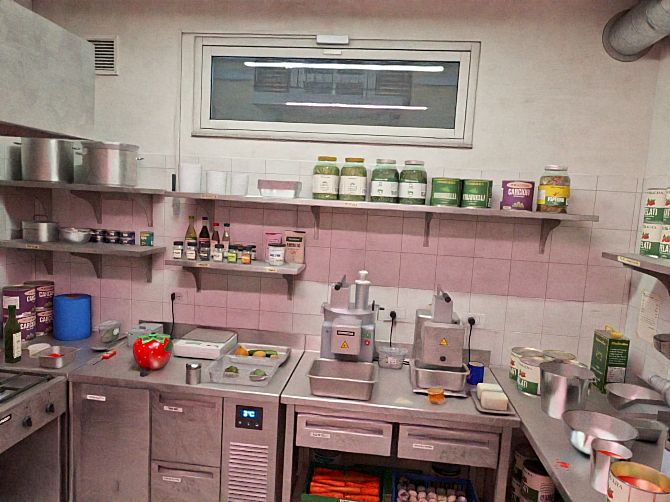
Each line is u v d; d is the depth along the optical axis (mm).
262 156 2825
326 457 2726
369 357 2452
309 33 2703
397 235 2775
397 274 2798
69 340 2817
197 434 2308
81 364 2460
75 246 2686
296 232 2788
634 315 2589
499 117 2649
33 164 2679
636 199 2605
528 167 2658
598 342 2520
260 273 2894
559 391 2106
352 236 2806
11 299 2693
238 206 2867
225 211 2880
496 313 2755
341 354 2467
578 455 1819
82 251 2668
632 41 2368
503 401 2155
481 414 2133
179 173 2889
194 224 2910
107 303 3030
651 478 1459
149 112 2877
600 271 2665
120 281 3005
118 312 3028
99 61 2872
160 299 2986
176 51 2820
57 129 1974
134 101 2881
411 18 2650
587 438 1760
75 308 2810
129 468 2343
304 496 2335
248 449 2283
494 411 2123
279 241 2772
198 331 2859
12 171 2825
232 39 2781
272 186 2576
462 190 2599
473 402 2259
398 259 2789
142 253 2656
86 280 3031
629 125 2576
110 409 2322
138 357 2390
